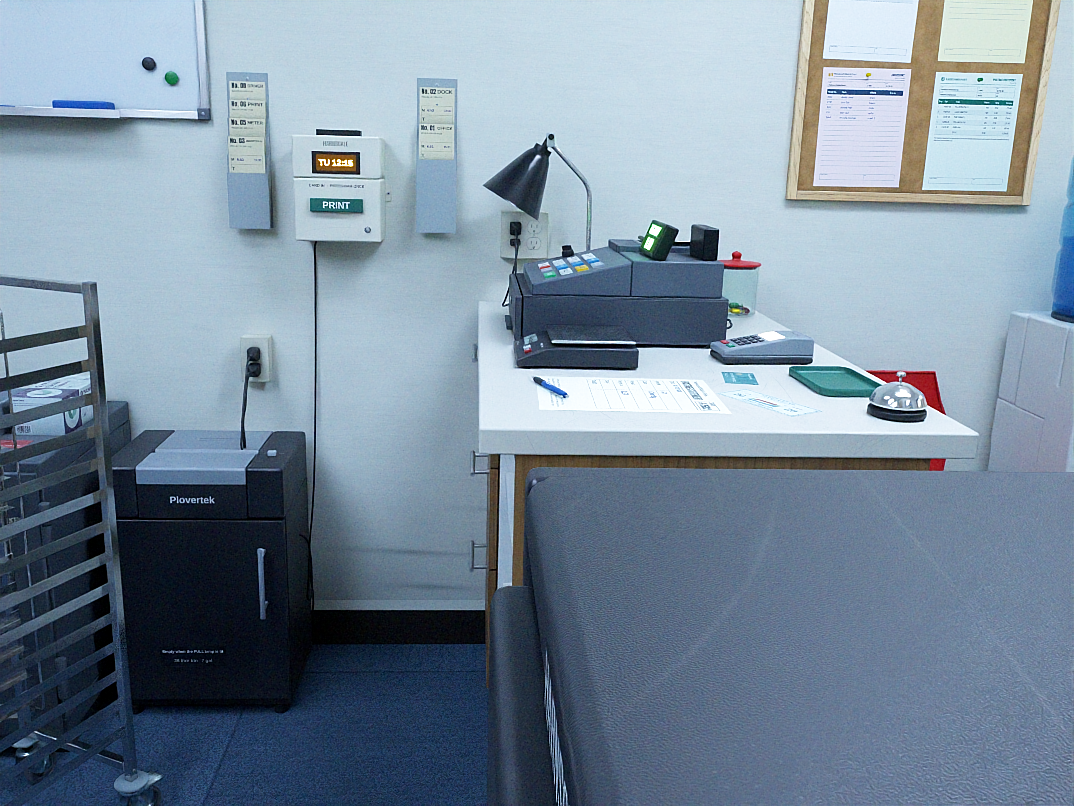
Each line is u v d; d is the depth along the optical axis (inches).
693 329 71.94
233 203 88.58
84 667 67.19
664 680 5.13
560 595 6.17
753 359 66.98
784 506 7.81
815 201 92.93
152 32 85.68
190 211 90.07
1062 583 6.49
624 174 91.34
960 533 7.33
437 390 95.56
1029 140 92.11
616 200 91.91
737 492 8.11
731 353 66.66
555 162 90.73
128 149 88.42
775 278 94.59
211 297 92.14
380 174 85.86
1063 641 5.68
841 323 96.06
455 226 90.16
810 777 4.35
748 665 5.31
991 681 5.21
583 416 52.42
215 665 86.57
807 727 4.74
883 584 6.39
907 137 91.43
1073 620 5.95
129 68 86.32
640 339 71.91
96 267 90.88
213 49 86.70
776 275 94.52
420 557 99.85
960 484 8.47
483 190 91.02
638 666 5.27
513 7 87.17
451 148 89.08
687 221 92.75
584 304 71.04
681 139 90.83
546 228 90.39
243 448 87.65
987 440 99.98
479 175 90.66
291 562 87.22
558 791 5.56
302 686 93.34
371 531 98.86
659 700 4.94
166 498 82.50
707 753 4.51
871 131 91.09
